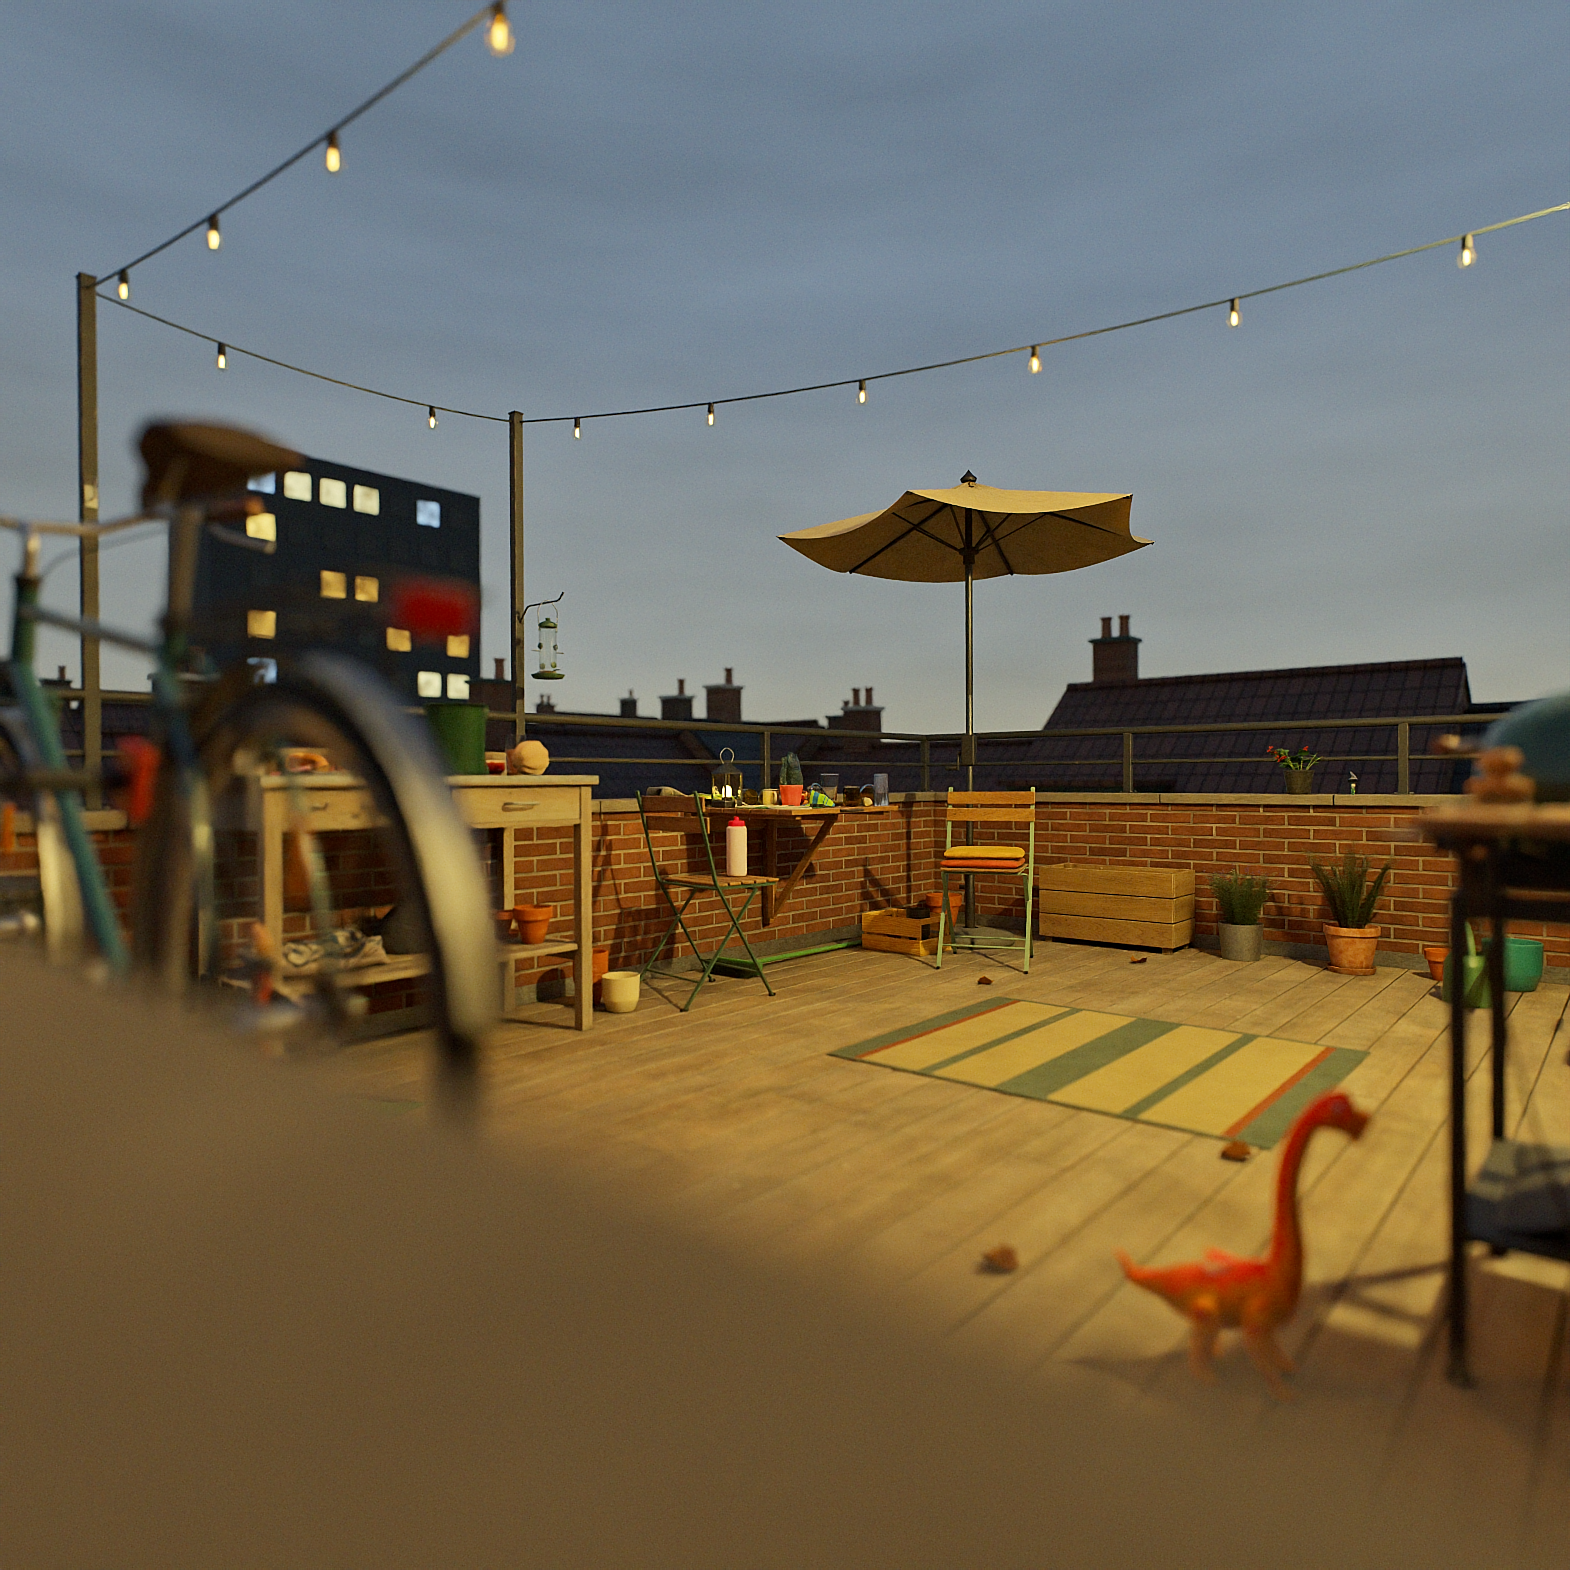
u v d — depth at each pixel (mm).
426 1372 147
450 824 858
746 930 4937
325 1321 161
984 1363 149
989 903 5978
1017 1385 143
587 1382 145
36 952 513
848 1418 136
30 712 1585
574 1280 174
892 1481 124
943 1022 3618
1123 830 5456
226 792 2904
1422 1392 1440
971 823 5382
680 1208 203
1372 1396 1433
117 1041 336
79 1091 282
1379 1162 2301
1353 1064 3066
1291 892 4923
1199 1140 2444
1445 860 4516
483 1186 215
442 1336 157
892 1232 1957
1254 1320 1441
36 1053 322
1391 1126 2537
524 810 3353
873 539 5641
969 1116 2627
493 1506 120
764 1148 2406
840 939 5503
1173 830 5285
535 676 3975
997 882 5943
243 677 937
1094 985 4271
